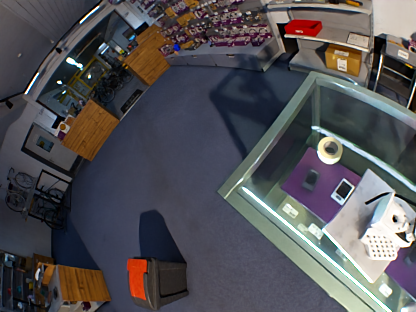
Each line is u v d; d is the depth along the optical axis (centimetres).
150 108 321.4
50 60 253.9
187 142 207.1
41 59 220.6
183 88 284.5
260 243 111.0
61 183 431.7
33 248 297.6
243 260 111.1
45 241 360.2
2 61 85.1
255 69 196.5
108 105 603.7
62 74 427.3
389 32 45.2
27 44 121.4
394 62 62.8
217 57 230.9
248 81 199.4
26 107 266.7
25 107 264.6
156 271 98.3
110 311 145.9
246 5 145.8
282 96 159.0
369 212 17.7
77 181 416.5
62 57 271.4
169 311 115.5
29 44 127.3
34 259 251.1
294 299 76.1
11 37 71.0
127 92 511.6
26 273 213.3
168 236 158.5
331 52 104.5
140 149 265.1
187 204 164.5
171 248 149.9
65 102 1031.5
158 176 208.3
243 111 180.1
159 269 103.2
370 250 14.1
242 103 186.7
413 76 46.9
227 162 161.5
